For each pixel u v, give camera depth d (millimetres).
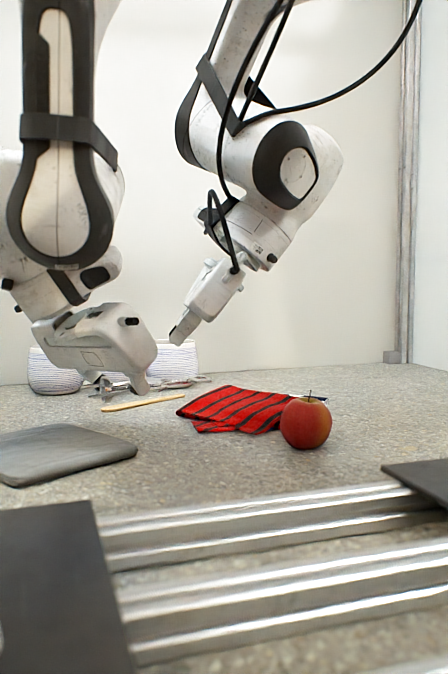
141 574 429
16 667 272
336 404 966
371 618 369
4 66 1098
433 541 408
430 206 1299
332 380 1176
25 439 722
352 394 1042
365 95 1313
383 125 1333
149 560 438
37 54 517
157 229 1210
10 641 291
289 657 336
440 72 1250
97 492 589
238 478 626
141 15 1159
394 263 1376
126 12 1150
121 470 654
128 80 1164
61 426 780
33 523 428
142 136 1182
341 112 1301
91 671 269
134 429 823
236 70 727
